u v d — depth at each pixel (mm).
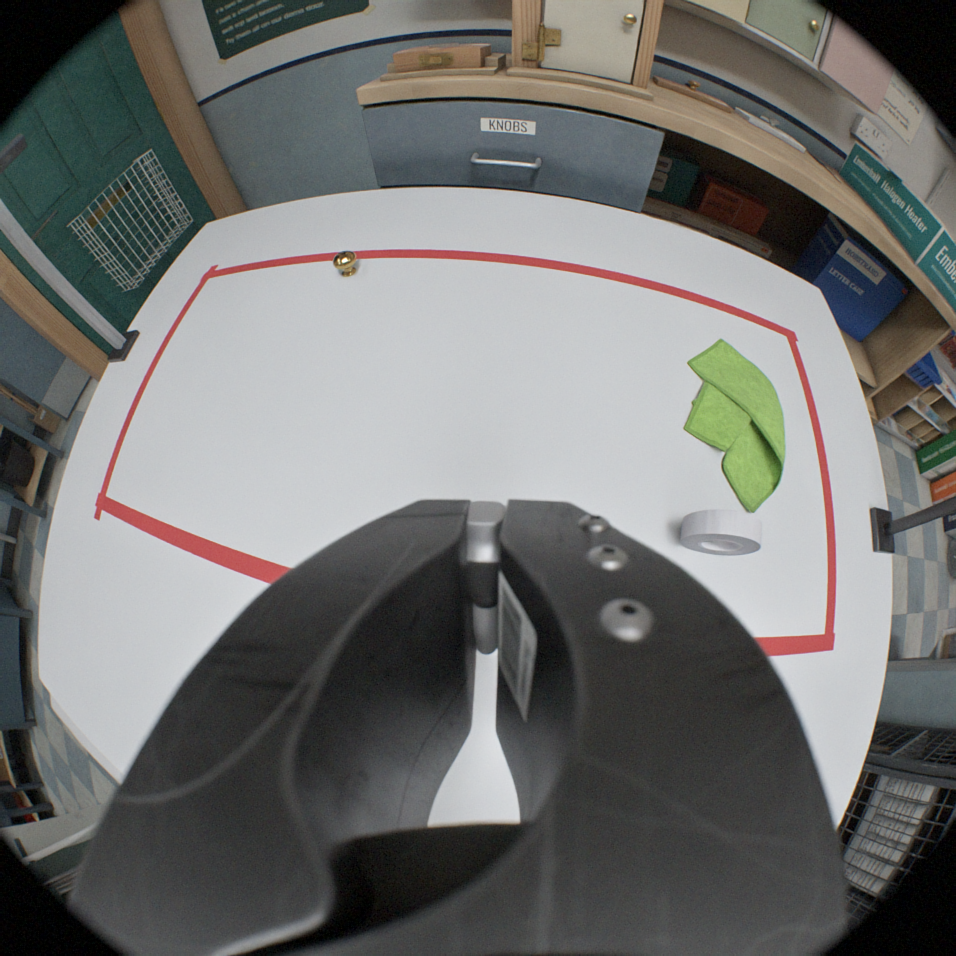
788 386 340
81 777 604
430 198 461
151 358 390
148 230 658
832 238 474
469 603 83
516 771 72
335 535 301
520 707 60
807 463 307
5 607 677
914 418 905
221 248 466
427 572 53
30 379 889
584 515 71
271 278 416
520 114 375
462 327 366
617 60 277
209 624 275
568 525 66
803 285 412
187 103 471
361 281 398
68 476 336
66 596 276
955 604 686
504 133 416
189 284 439
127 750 216
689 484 305
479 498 308
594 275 391
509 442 323
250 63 428
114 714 231
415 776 58
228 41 303
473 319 369
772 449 302
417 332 366
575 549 55
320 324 378
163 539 302
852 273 490
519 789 69
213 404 352
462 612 69
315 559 52
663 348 354
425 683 59
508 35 429
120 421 357
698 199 748
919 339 393
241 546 299
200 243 486
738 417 302
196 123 573
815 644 243
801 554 276
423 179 529
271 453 328
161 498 317
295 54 446
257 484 318
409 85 336
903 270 269
